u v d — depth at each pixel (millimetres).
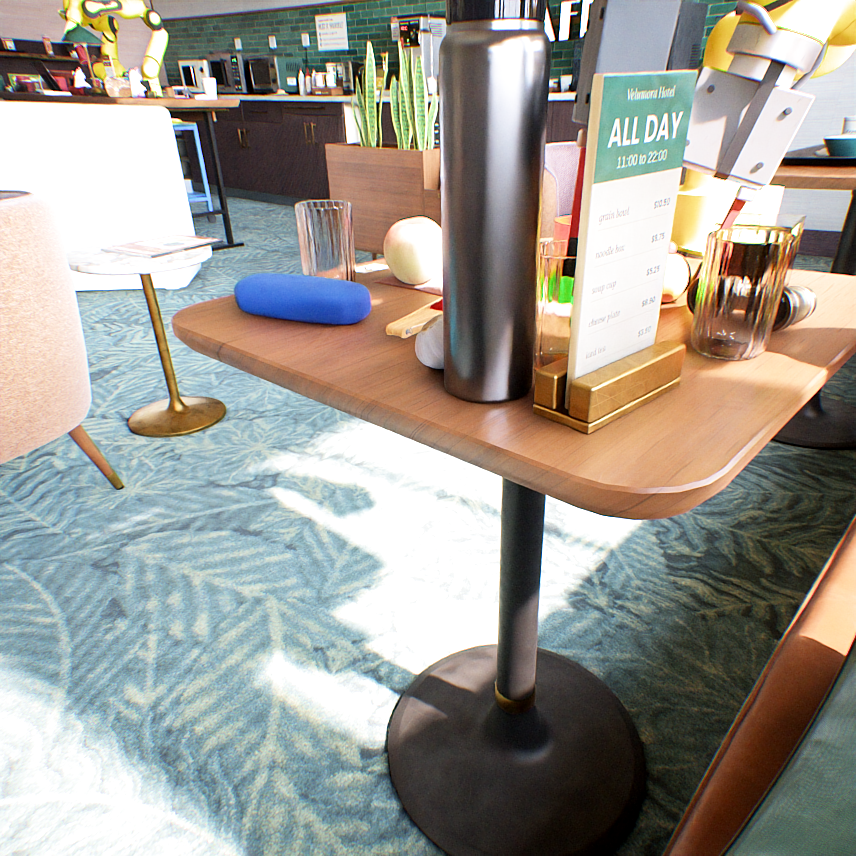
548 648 1280
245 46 6810
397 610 1380
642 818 991
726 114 647
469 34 407
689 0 3719
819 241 4044
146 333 3037
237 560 1542
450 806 988
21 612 1413
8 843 994
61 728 1156
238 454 2000
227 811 1014
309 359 608
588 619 1348
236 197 6974
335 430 2132
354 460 1953
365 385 551
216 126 6636
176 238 2139
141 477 1890
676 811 1001
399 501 1750
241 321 714
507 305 476
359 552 1558
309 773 1061
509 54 405
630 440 455
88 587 1475
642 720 1136
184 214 3725
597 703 1144
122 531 1658
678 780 1043
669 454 437
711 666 1239
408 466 1915
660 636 1306
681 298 759
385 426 536
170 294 3627
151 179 3454
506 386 505
